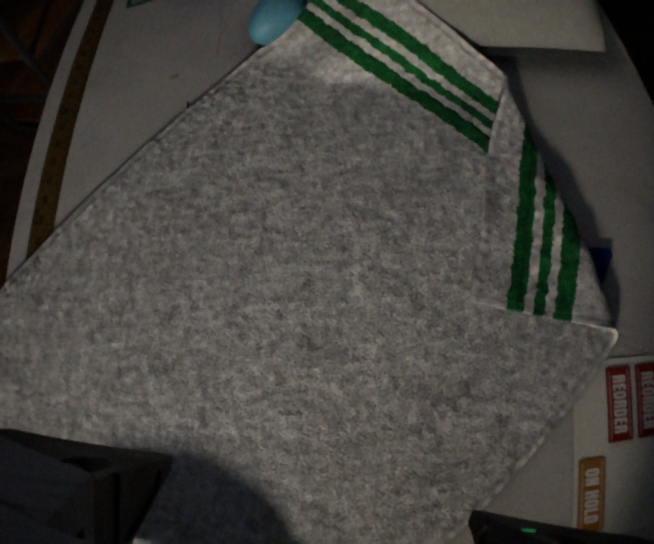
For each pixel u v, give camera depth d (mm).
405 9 421
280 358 394
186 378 396
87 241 448
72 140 499
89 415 392
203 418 384
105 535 86
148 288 425
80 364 408
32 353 416
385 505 349
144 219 448
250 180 449
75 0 1253
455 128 449
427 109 458
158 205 451
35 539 51
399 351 387
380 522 345
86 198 469
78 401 397
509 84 466
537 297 386
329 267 415
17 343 421
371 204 430
